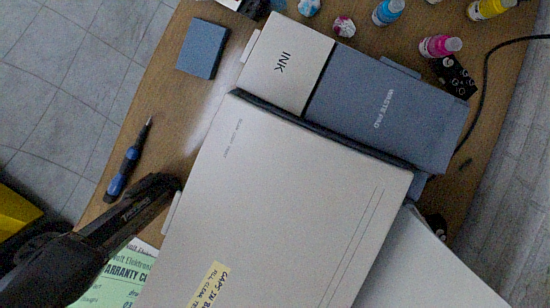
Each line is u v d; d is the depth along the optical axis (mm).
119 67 1023
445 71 459
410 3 499
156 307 226
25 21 959
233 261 249
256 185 268
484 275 355
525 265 306
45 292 186
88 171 928
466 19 515
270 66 320
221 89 421
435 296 234
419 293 250
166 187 350
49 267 196
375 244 277
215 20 434
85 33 1008
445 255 254
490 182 464
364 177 288
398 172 295
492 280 337
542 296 262
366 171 289
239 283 245
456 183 466
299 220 269
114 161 366
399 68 349
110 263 338
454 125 356
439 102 351
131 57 1041
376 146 329
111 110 988
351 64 338
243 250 253
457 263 238
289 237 264
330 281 262
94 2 1034
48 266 196
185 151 394
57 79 954
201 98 412
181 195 253
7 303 178
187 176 388
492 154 499
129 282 339
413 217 318
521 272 305
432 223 421
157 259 234
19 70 929
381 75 343
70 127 938
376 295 291
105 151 956
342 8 476
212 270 242
